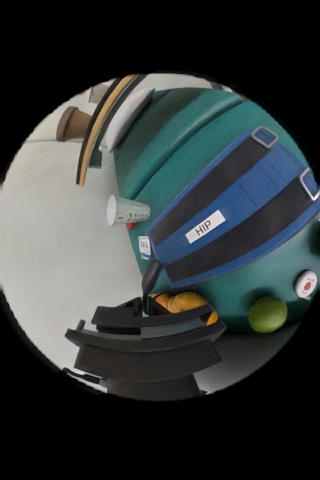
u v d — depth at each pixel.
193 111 0.107
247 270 0.114
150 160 0.252
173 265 0.188
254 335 0.059
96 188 0.466
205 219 0.135
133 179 0.331
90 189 0.436
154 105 0.195
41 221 0.214
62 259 0.251
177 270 0.181
